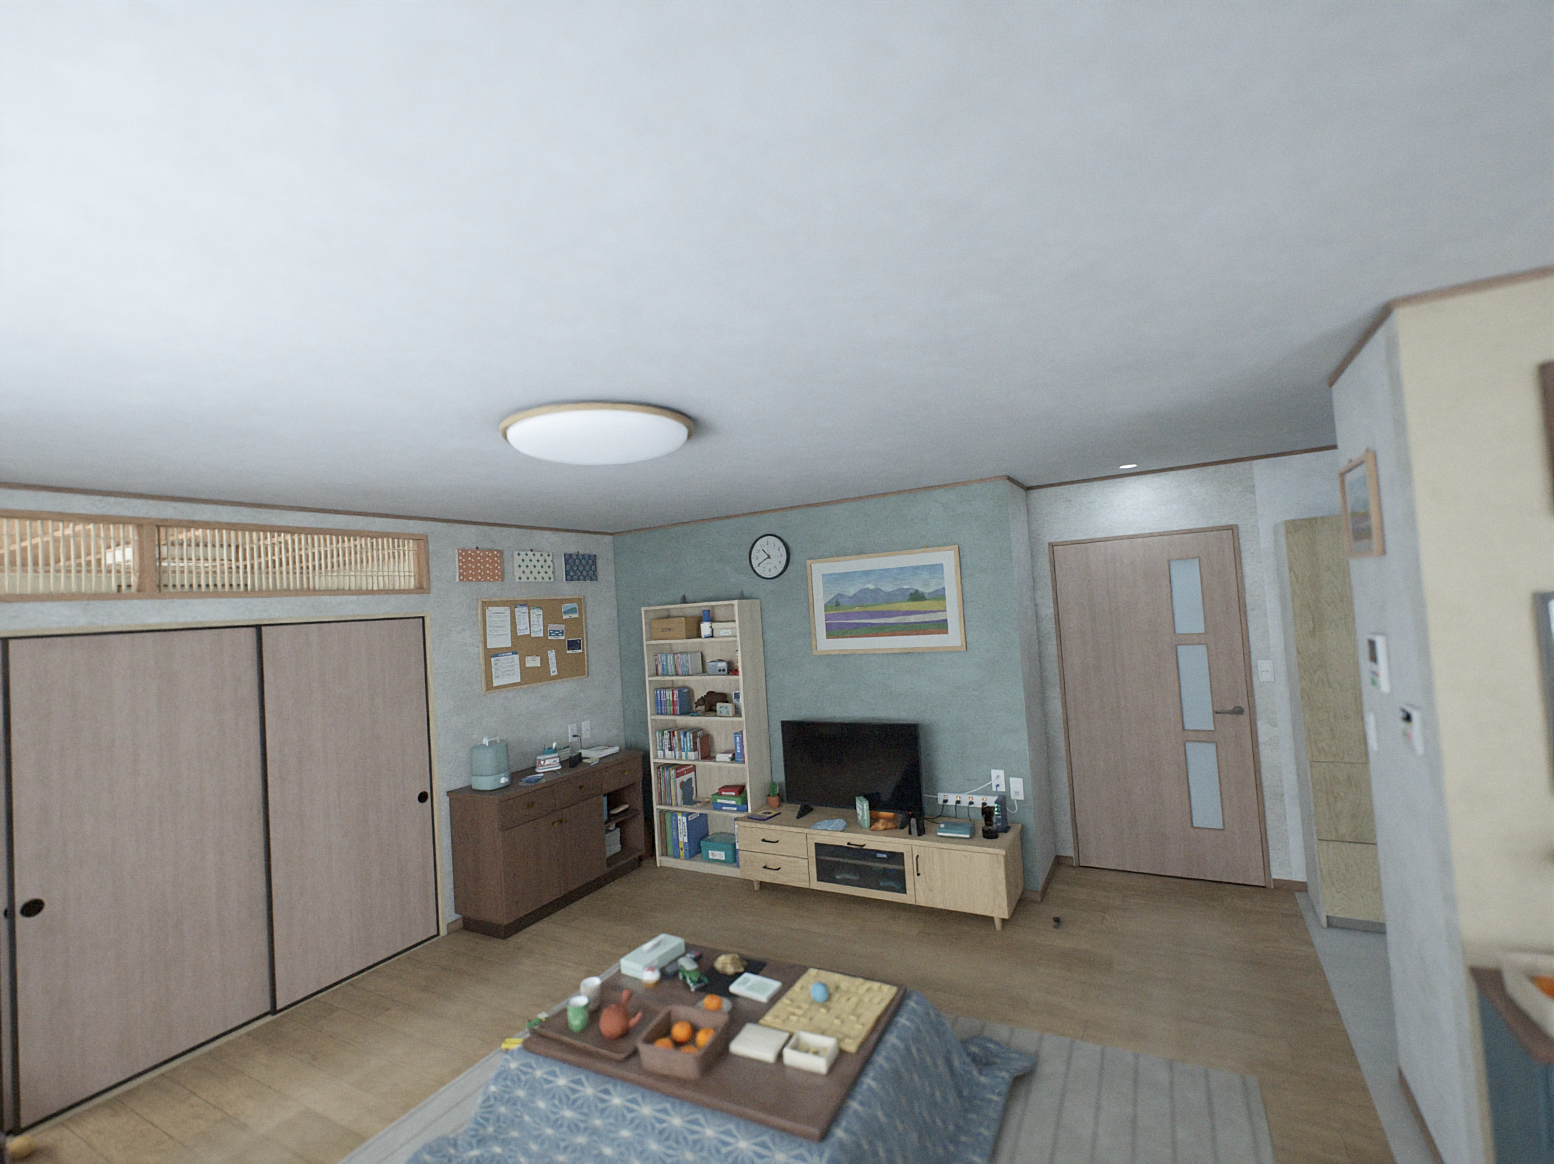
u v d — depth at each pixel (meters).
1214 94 0.971
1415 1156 2.085
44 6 0.721
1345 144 1.106
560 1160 2.029
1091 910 3.803
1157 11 0.823
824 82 0.899
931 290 1.532
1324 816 3.436
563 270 1.336
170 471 2.658
